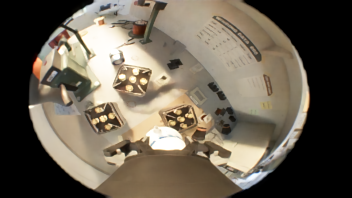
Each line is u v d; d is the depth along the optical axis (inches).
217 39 10.03
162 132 6.30
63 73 3.84
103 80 11.45
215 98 18.39
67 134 24.56
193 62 17.42
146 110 13.37
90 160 26.20
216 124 17.99
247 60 9.09
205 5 3.72
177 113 11.72
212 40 10.91
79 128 30.97
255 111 14.08
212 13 5.11
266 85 8.63
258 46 5.37
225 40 9.14
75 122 30.48
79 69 7.03
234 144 14.27
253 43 5.70
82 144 28.61
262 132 10.43
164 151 3.15
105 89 11.51
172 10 7.87
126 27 12.50
